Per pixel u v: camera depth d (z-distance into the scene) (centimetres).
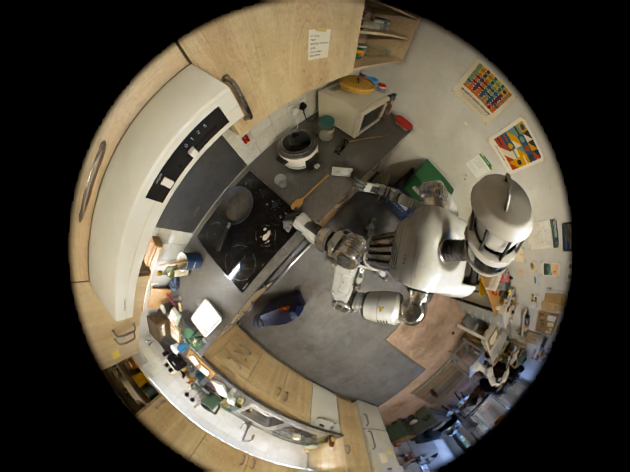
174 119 10.3
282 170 87.6
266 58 16.2
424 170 100.9
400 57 34.8
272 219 85.9
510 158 32.4
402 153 123.5
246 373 108.7
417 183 107.2
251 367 120.6
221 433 45.3
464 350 165.0
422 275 39.8
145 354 54.7
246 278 84.8
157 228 53.7
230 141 61.2
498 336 96.0
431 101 54.9
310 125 89.0
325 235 37.7
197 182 62.7
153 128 8.8
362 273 150.6
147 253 52.4
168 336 83.0
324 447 70.6
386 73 56.0
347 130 83.8
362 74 53.9
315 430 79.6
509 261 13.4
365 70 62.9
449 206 45.7
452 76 24.3
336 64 29.0
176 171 16.4
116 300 11.1
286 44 13.9
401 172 147.8
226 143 60.1
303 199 86.0
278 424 80.1
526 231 7.8
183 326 83.7
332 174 86.1
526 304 56.8
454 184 99.5
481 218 14.9
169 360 65.5
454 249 32.9
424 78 41.2
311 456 58.3
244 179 86.9
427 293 41.0
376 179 158.1
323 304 174.6
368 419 122.0
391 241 73.2
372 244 98.4
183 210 66.0
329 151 88.1
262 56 14.9
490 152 46.2
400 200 71.4
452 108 46.8
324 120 71.9
